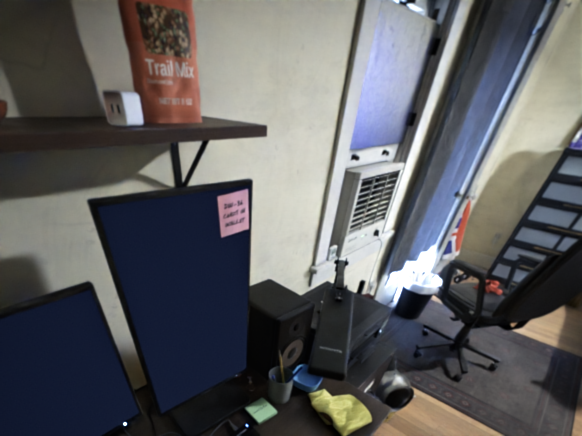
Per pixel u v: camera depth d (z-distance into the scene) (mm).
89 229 682
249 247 683
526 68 1780
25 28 470
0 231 572
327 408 911
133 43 477
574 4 2365
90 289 494
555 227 2787
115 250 496
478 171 2133
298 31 802
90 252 709
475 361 2350
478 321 1888
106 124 494
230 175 879
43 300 452
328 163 1176
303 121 975
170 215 523
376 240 1799
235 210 601
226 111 772
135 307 580
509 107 1888
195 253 599
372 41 988
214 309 722
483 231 3534
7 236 584
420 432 1828
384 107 1296
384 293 2665
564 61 2586
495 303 1954
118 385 645
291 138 975
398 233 2086
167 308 631
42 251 638
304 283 1527
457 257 3828
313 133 1035
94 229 689
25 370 486
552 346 2550
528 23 1675
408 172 1700
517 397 2083
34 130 400
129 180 690
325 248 1461
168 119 559
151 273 562
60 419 582
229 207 589
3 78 480
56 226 633
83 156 605
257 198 1002
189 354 754
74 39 514
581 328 2794
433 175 1848
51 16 483
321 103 991
